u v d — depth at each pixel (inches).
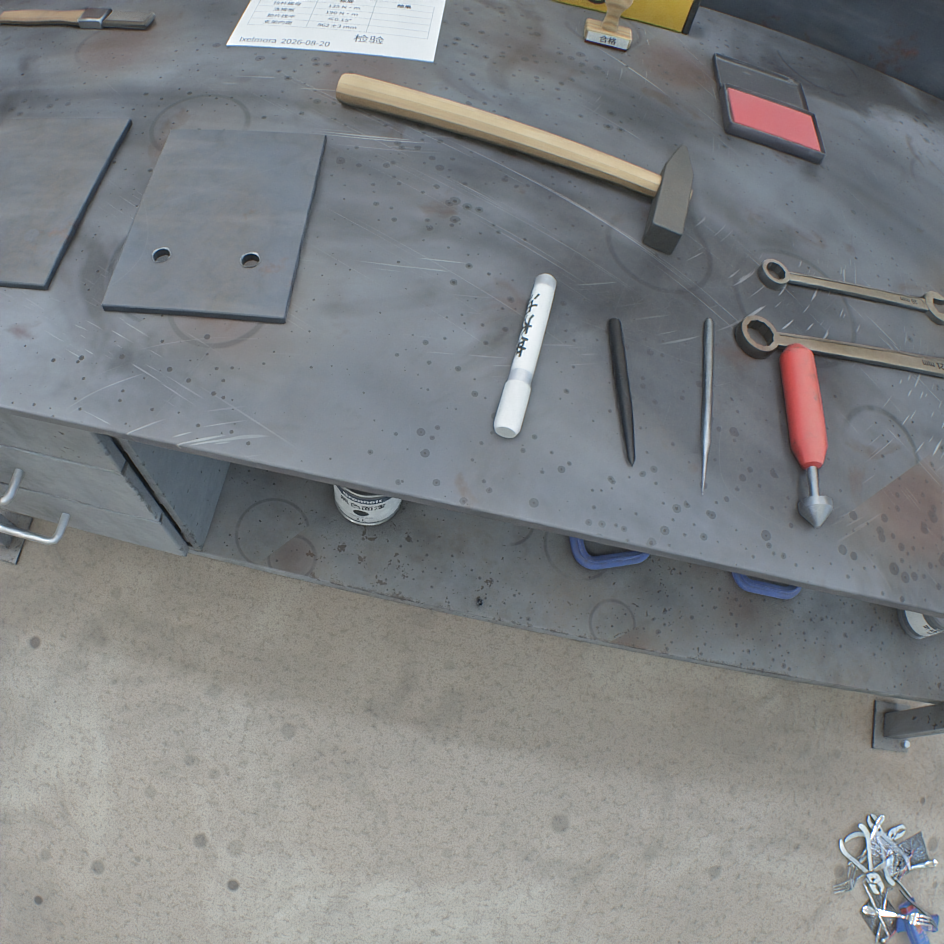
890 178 22.62
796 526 17.11
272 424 18.28
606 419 18.30
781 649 41.14
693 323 19.51
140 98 23.50
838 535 16.99
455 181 21.55
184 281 19.69
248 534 44.49
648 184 20.66
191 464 33.58
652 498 17.45
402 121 22.69
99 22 25.20
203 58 24.38
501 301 19.72
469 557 43.83
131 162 22.13
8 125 22.85
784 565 16.71
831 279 20.36
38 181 21.55
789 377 18.08
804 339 19.05
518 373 18.11
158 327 19.48
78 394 18.70
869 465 17.78
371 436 18.14
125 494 29.49
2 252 20.37
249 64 24.13
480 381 18.73
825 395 18.64
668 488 17.55
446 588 43.11
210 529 44.62
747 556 16.83
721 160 22.35
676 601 42.55
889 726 44.63
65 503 33.67
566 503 17.42
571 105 23.21
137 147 22.42
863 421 18.32
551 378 18.77
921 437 18.13
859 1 23.90
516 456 17.91
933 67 25.00
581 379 18.76
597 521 17.23
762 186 21.92
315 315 19.55
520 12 25.69
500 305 19.67
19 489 33.53
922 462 17.81
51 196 21.23
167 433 18.22
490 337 19.25
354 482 17.69
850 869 41.36
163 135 22.61
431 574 43.45
